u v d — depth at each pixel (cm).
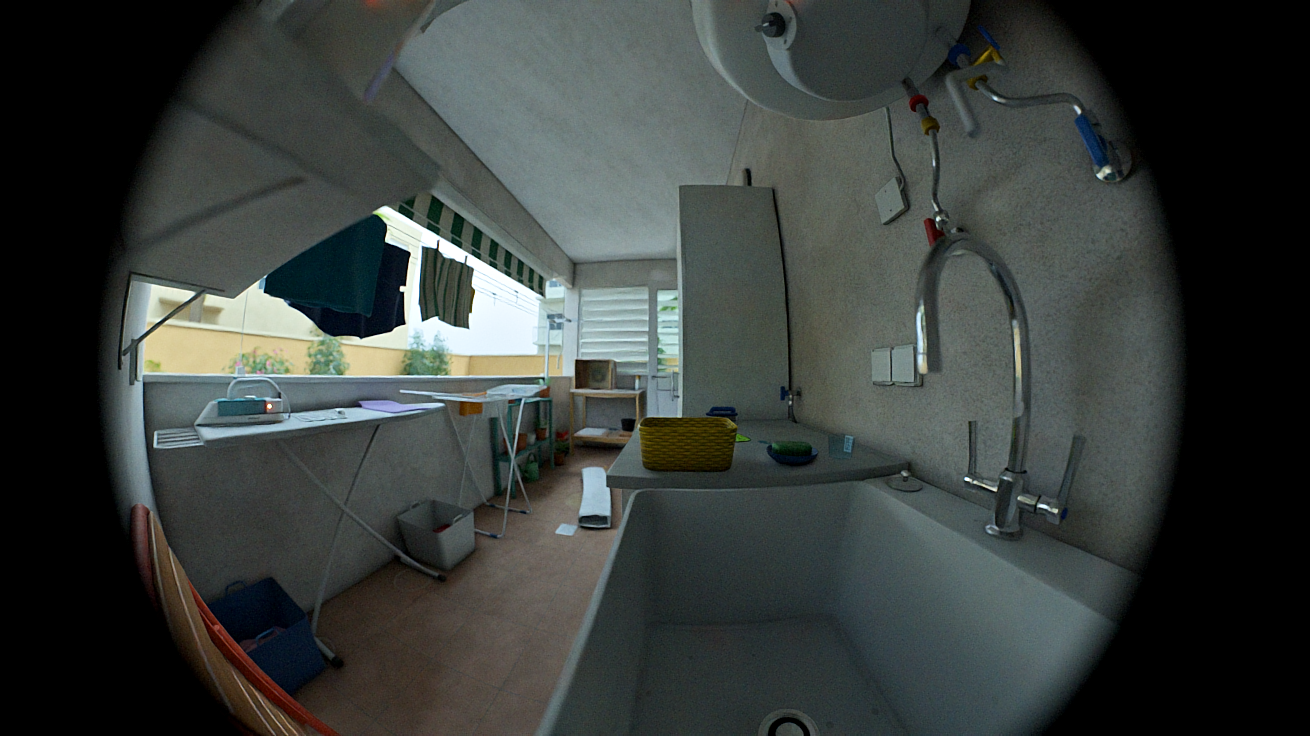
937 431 34.6
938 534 22.0
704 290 112.1
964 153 22.1
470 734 33.2
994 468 21.9
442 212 150.1
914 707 12.3
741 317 109.9
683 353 112.2
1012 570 10.6
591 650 15.6
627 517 35.7
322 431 55.8
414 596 81.0
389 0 5.8
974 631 11.5
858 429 60.1
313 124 5.7
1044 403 15.3
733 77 31.8
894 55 16.9
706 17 22.4
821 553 40.7
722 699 25.3
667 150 177.0
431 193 136.1
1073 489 9.6
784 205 101.8
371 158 9.3
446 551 105.7
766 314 108.8
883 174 42.9
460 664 56.4
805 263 89.6
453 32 69.2
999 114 13.6
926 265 18.4
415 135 106.7
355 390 94.5
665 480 46.6
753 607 41.0
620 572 28.1
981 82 10.9
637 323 394.0
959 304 29.9
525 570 118.3
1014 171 15.0
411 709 33.7
